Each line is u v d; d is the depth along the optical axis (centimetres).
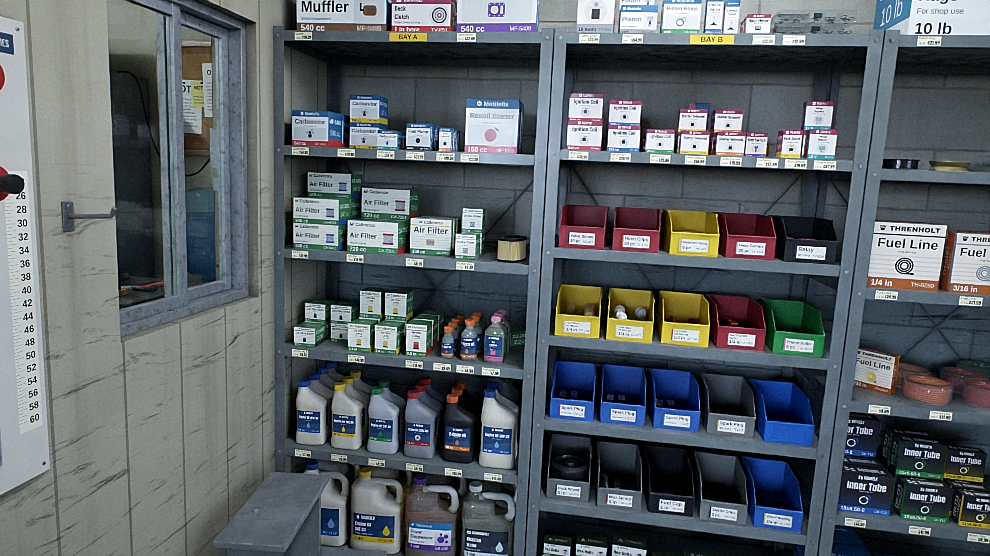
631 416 204.3
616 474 230.4
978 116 212.0
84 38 132.0
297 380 237.6
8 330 117.8
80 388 137.3
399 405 226.5
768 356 191.0
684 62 224.1
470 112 206.9
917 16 175.1
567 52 216.6
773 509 198.1
